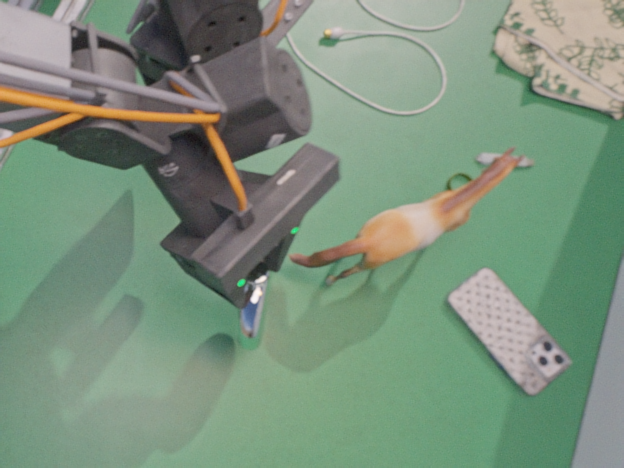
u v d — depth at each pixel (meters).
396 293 0.671
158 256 0.676
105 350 0.648
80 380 0.639
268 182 0.386
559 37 0.741
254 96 0.328
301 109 0.364
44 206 0.689
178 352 0.649
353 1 0.769
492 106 0.734
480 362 0.652
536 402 0.643
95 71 0.313
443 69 0.742
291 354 0.651
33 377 0.639
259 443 0.626
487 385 0.646
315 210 0.694
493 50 0.751
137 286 0.667
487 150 0.718
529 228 0.694
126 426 0.628
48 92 0.287
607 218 0.699
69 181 0.698
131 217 0.688
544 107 0.735
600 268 0.683
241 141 0.363
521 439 0.632
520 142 0.722
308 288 0.670
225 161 0.340
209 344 0.652
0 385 0.637
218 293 0.517
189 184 0.408
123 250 0.677
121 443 0.624
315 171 0.377
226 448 0.624
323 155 0.381
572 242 0.690
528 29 0.745
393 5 0.768
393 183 0.705
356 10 0.765
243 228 0.370
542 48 0.739
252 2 0.374
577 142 0.723
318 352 0.652
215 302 0.664
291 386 0.642
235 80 0.339
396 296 0.670
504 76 0.745
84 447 0.622
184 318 0.659
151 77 0.533
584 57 0.736
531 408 0.641
